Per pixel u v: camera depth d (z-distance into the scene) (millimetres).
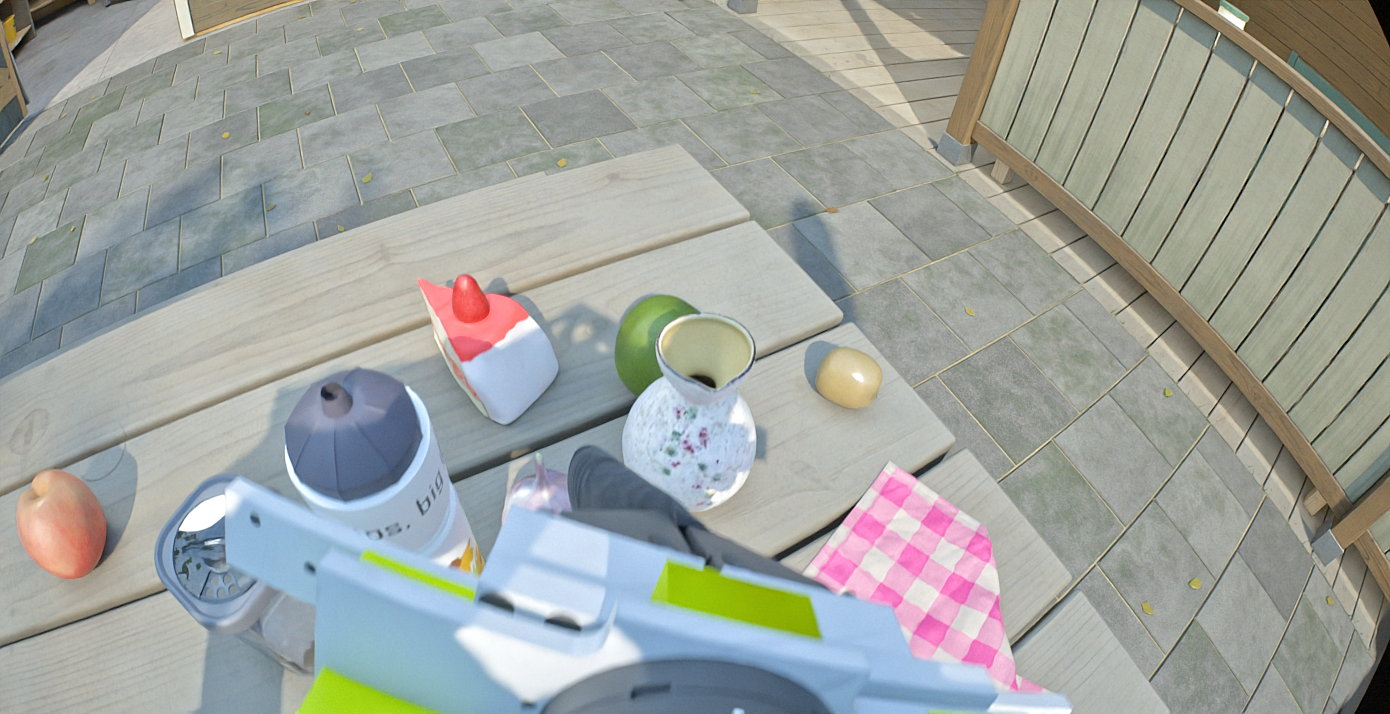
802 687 101
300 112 2123
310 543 118
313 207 1768
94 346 477
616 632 99
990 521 460
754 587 118
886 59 2773
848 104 2413
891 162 2168
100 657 304
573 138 2071
